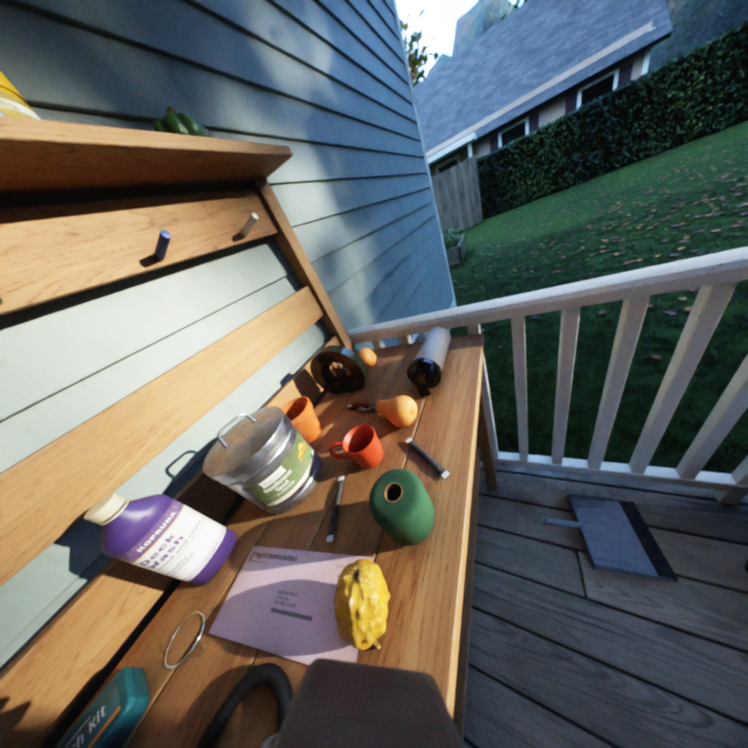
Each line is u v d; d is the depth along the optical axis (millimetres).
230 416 538
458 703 533
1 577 274
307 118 822
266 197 595
